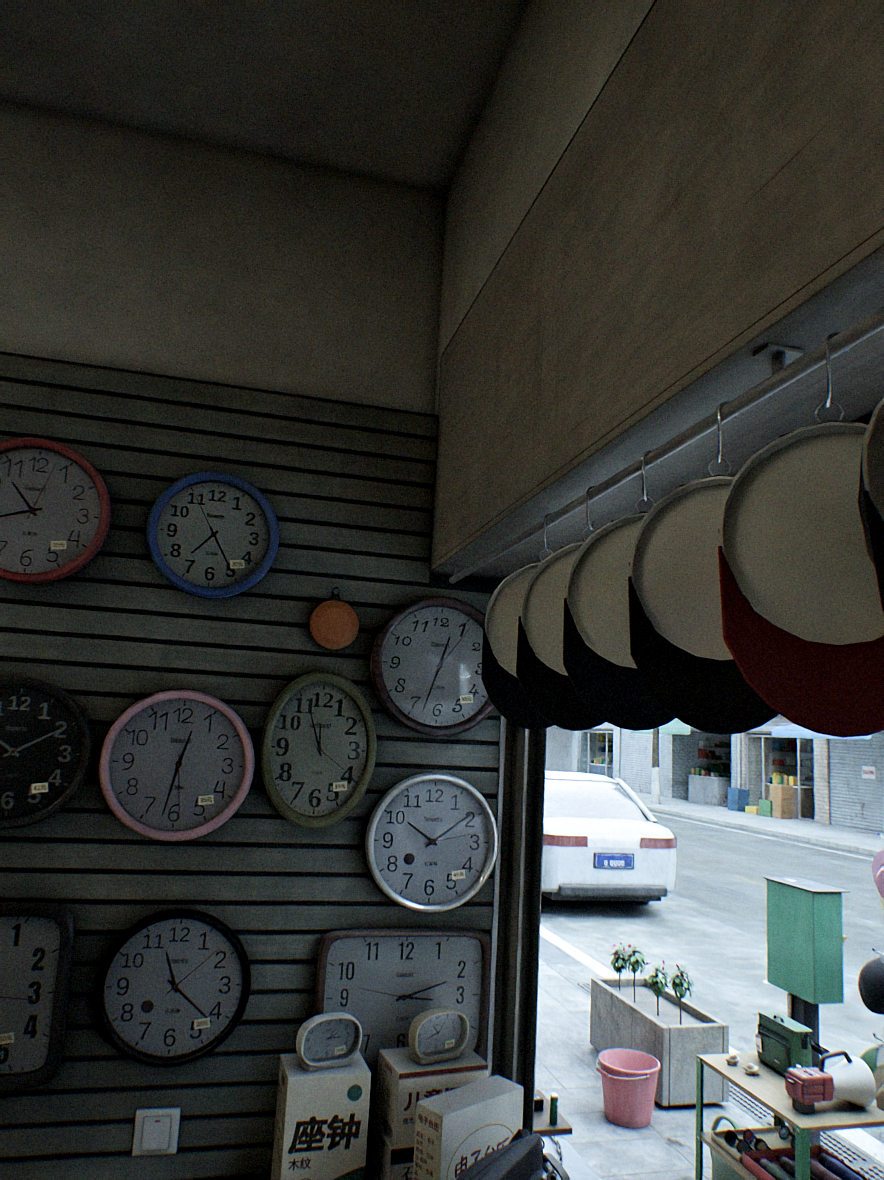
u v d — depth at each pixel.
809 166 0.712
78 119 1.967
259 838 1.780
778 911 3.767
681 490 0.873
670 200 0.955
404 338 2.095
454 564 1.876
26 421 1.783
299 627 1.875
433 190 2.176
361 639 1.897
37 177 1.923
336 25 1.678
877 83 0.638
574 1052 5.071
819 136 0.702
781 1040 3.093
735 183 0.824
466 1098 1.498
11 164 1.912
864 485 0.537
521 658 1.136
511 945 1.851
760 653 0.654
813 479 0.700
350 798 1.795
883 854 3.272
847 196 0.661
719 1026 4.439
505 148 1.662
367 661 1.893
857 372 0.827
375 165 2.094
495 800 1.921
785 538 0.689
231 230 2.022
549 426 1.276
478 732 1.934
